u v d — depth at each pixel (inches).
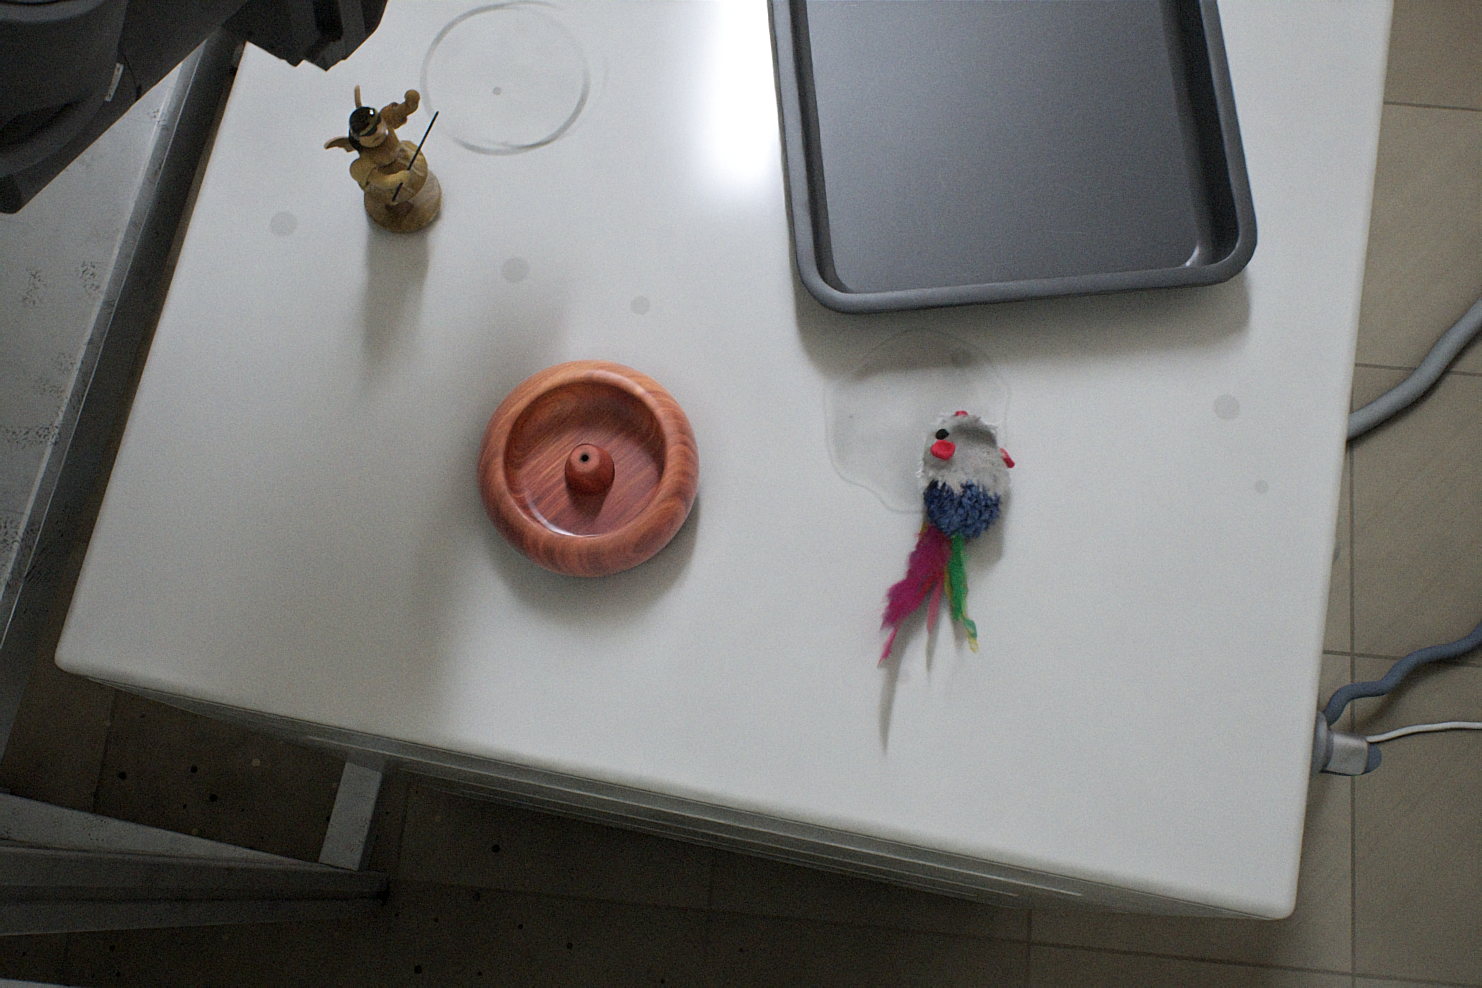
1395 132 66.37
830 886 58.95
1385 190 65.71
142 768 60.52
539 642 27.68
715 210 29.72
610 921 58.77
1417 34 67.52
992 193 29.53
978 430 27.30
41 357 28.10
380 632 27.78
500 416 27.27
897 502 28.21
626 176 29.93
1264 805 26.75
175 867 37.41
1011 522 28.08
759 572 27.93
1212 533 27.96
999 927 58.46
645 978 58.21
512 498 26.86
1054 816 26.76
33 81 15.14
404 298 29.38
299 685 27.56
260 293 29.45
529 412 27.93
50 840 54.46
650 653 27.60
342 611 27.88
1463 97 66.73
